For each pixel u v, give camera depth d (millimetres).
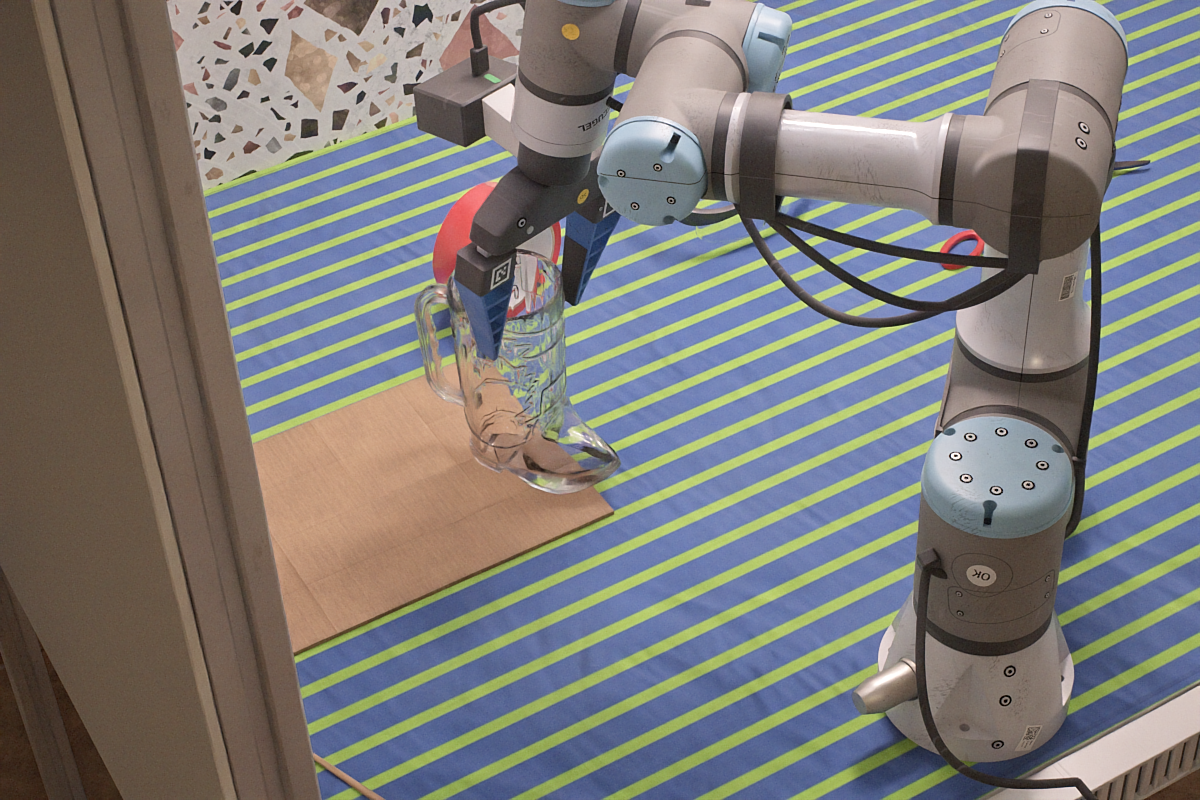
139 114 783
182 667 972
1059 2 1276
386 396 1688
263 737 1010
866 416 1656
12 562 1483
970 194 1191
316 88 1907
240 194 1901
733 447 1636
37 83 769
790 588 1526
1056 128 1181
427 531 1576
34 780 2553
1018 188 1173
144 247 806
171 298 838
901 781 1397
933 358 1703
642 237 1833
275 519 1592
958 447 1327
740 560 1548
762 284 1780
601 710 1450
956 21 2064
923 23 2064
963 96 1970
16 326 1042
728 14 1308
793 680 1463
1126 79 1981
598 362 1715
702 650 1486
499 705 1457
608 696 1459
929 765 1405
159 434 861
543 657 1487
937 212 1205
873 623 1499
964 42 2037
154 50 761
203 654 947
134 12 748
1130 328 1721
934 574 1332
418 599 1529
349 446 1647
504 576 1545
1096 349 1321
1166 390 1665
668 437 1647
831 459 1622
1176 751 1423
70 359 933
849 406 1665
